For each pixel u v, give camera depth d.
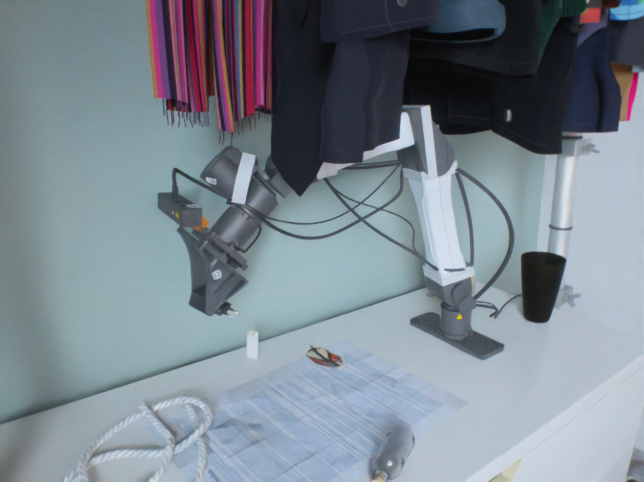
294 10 0.659
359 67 0.521
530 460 0.721
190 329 0.960
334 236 1.114
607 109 0.786
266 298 1.046
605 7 0.692
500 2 0.593
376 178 1.146
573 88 0.800
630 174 1.326
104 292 0.848
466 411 0.760
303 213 1.051
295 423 0.745
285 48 0.736
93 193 0.802
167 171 0.865
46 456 0.678
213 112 0.888
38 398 0.822
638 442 1.436
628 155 1.321
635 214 1.335
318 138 0.676
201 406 0.760
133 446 0.699
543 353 0.920
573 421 0.780
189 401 0.775
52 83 0.731
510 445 0.680
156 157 0.848
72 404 0.800
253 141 0.947
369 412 0.766
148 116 0.824
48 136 0.744
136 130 0.818
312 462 0.662
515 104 0.722
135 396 0.821
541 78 0.695
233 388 0.840
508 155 1.416
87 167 0.787
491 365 0.887
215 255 0.714
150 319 0.908
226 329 1.007
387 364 0.902
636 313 1.380
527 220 1.548
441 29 0.554
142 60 0.798
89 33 0.744
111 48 0.767
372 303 1.231
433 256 0.916
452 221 0.894
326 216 1.088
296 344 0.986
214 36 0.507
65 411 0.781
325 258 1.113
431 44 0.656
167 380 0.868
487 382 0.835
